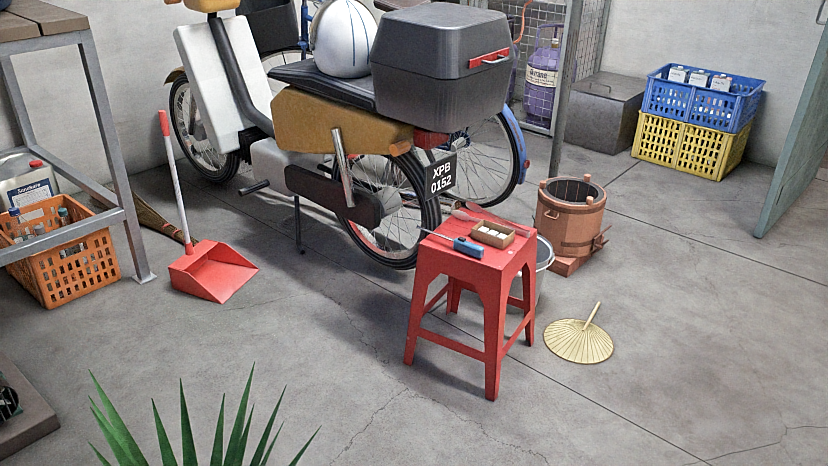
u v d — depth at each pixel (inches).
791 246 107.64
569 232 96.51
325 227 110.88
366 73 84.92
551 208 96.05
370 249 98.55
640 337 86.13
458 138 109.16
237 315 88.97
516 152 103.05
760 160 137.65
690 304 92.84
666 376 79.58
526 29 163.39
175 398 75.06
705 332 87.27
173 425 71.46
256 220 112.66
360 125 82.94
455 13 73.25
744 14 128.98
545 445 69.79
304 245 105.67
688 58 139.51
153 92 125.39
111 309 89.73
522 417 73.28
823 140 120.84
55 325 86.46
